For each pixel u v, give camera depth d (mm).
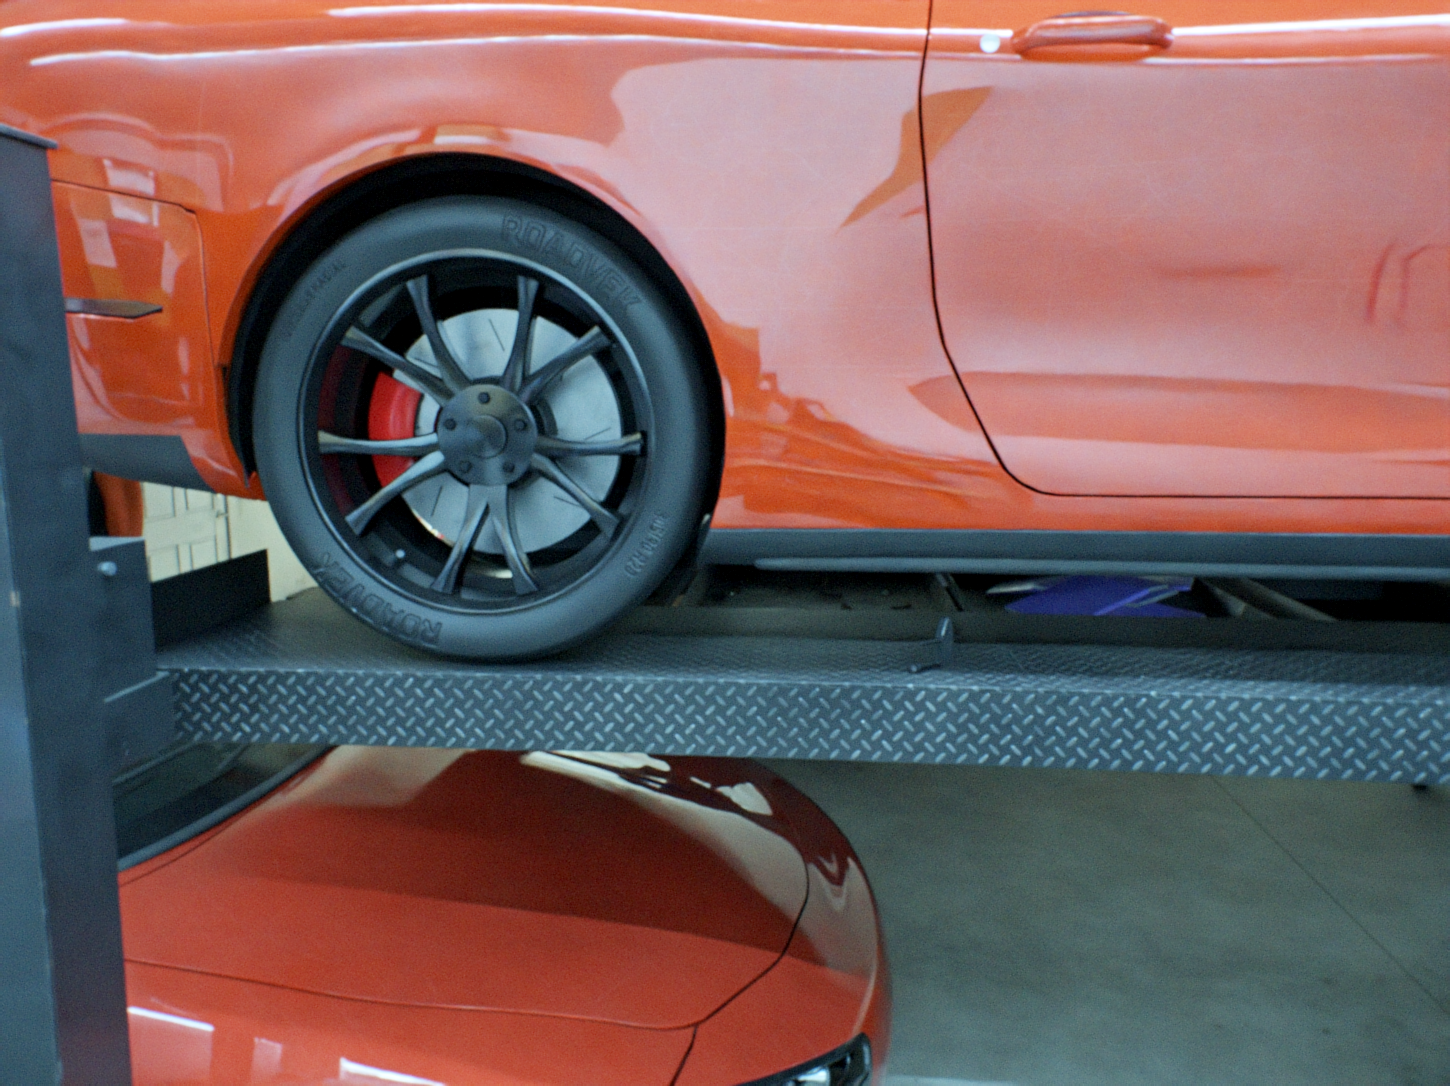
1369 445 1406
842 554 1507
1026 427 1438
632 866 2199
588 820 2343
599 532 2981
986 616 1876
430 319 1498
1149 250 1403
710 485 1588
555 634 1510
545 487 1623
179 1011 1642
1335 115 1335
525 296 1475
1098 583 2178
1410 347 1412
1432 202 1354
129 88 1443
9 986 1291
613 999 1808
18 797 1252
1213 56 1330
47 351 1260
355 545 1546
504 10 1363
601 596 1492
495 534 1642
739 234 1397
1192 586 2538
